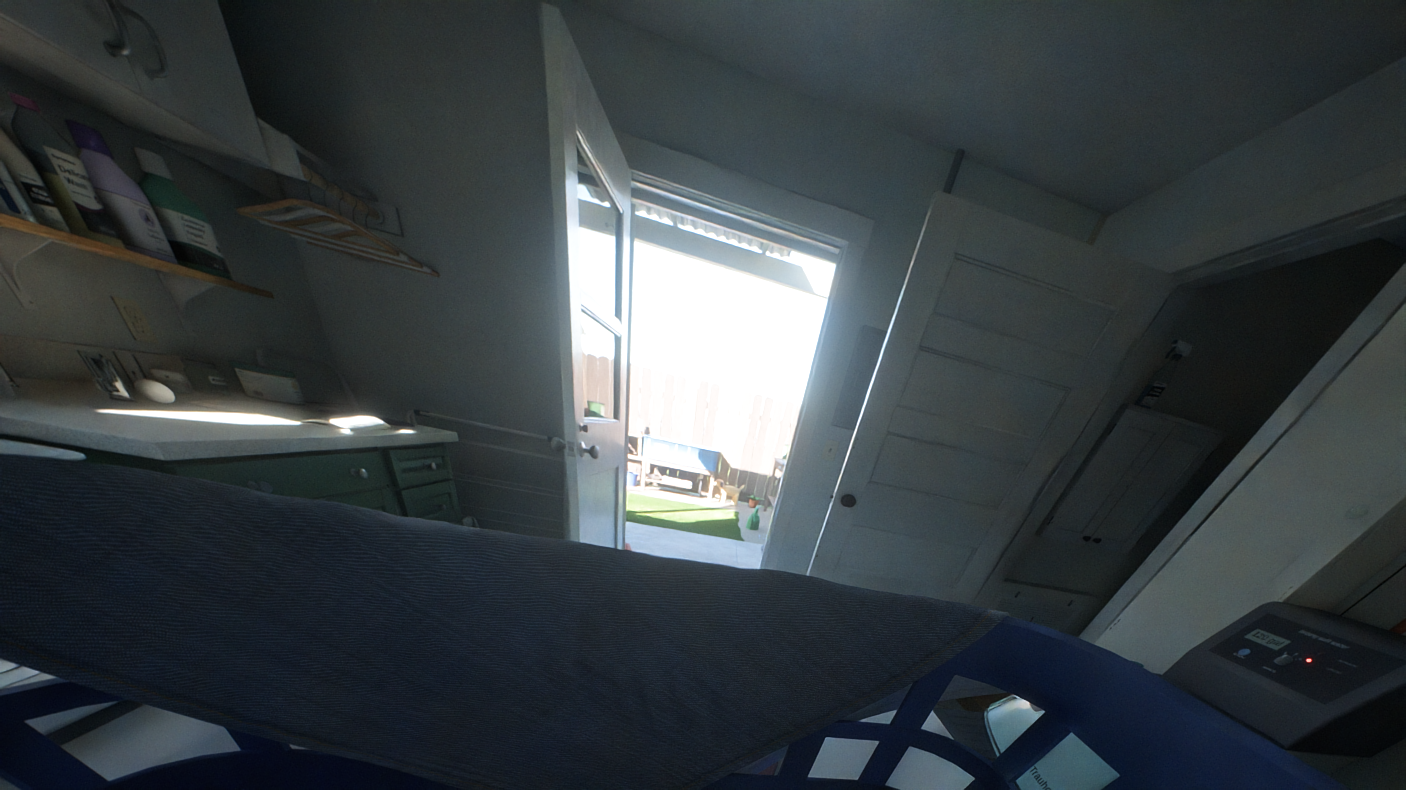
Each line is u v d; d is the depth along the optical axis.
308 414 1.415
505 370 2.080
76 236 1.031
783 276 3.327
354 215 1.702
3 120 1.037
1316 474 1.003
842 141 1.700
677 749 0.259
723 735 0.252
